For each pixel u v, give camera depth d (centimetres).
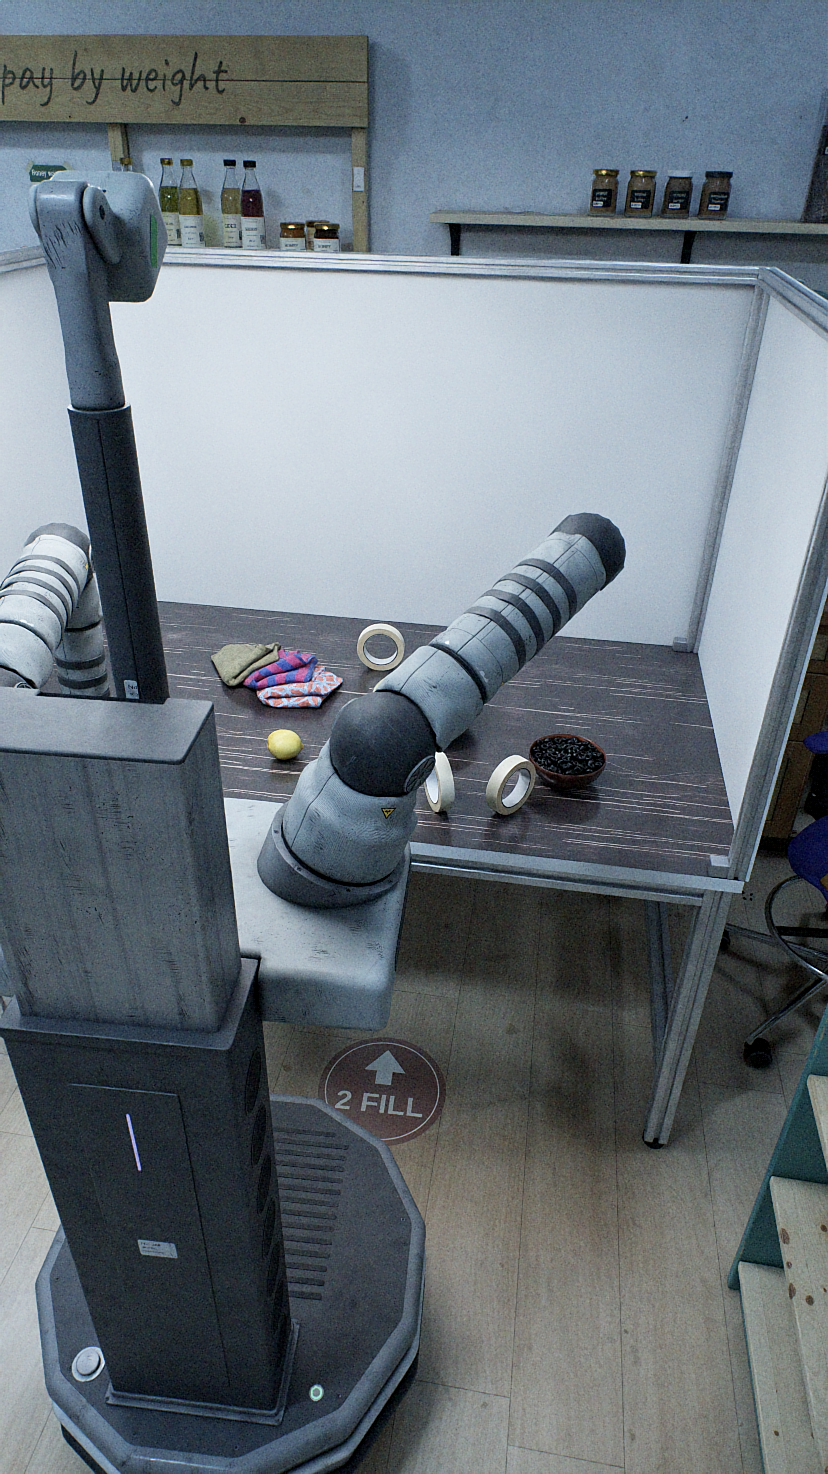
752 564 178.9
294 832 108.5
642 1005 234.3
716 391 201.7
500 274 194.2
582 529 118.9
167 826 80.4
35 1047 95.6
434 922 258.1
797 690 139.2
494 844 166.2
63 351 215.4
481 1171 195.6
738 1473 151.6
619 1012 232.2
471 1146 200.4
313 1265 152.6
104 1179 106.5
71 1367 139.4
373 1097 210.3
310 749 191.3
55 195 70.7
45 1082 98.5
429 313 203.1
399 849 109.5
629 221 242.2
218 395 220.1
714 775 185.8
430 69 247.9
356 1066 217.2
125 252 76.9
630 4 234.2
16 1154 197.1
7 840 83.1
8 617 116.5
